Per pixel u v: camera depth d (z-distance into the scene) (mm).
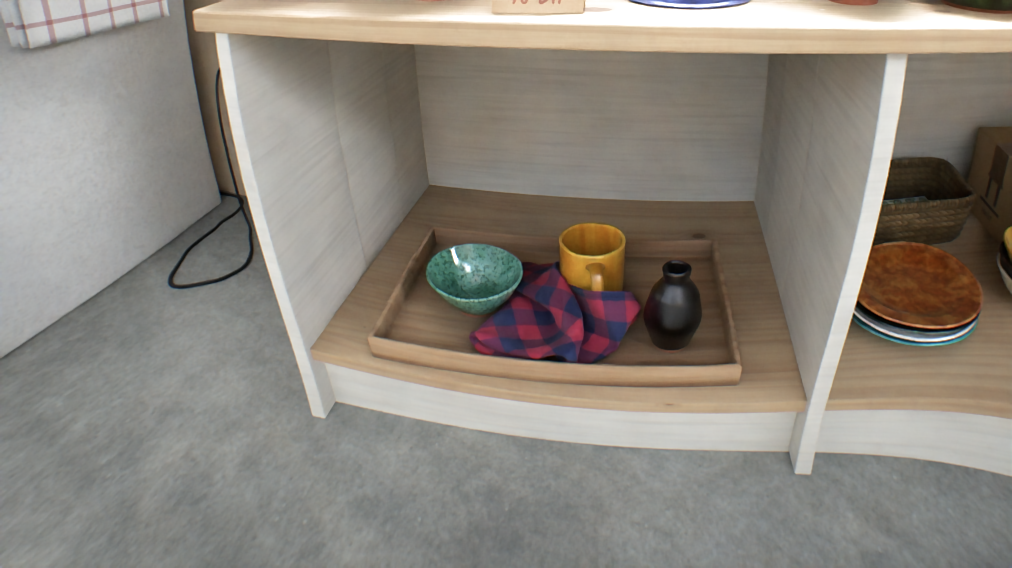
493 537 477
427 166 1040
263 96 552
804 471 534
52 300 727
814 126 643
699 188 995
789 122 770
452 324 657
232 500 512
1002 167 777
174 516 508
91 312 748
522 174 1022
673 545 472
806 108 685
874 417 542
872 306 604
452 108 1011
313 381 580
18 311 698
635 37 440
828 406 521
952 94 919
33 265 704
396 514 494
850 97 522
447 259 731
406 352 575
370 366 571
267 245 540
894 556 472
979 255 740
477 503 506
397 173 907
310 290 602
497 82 993
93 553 498
